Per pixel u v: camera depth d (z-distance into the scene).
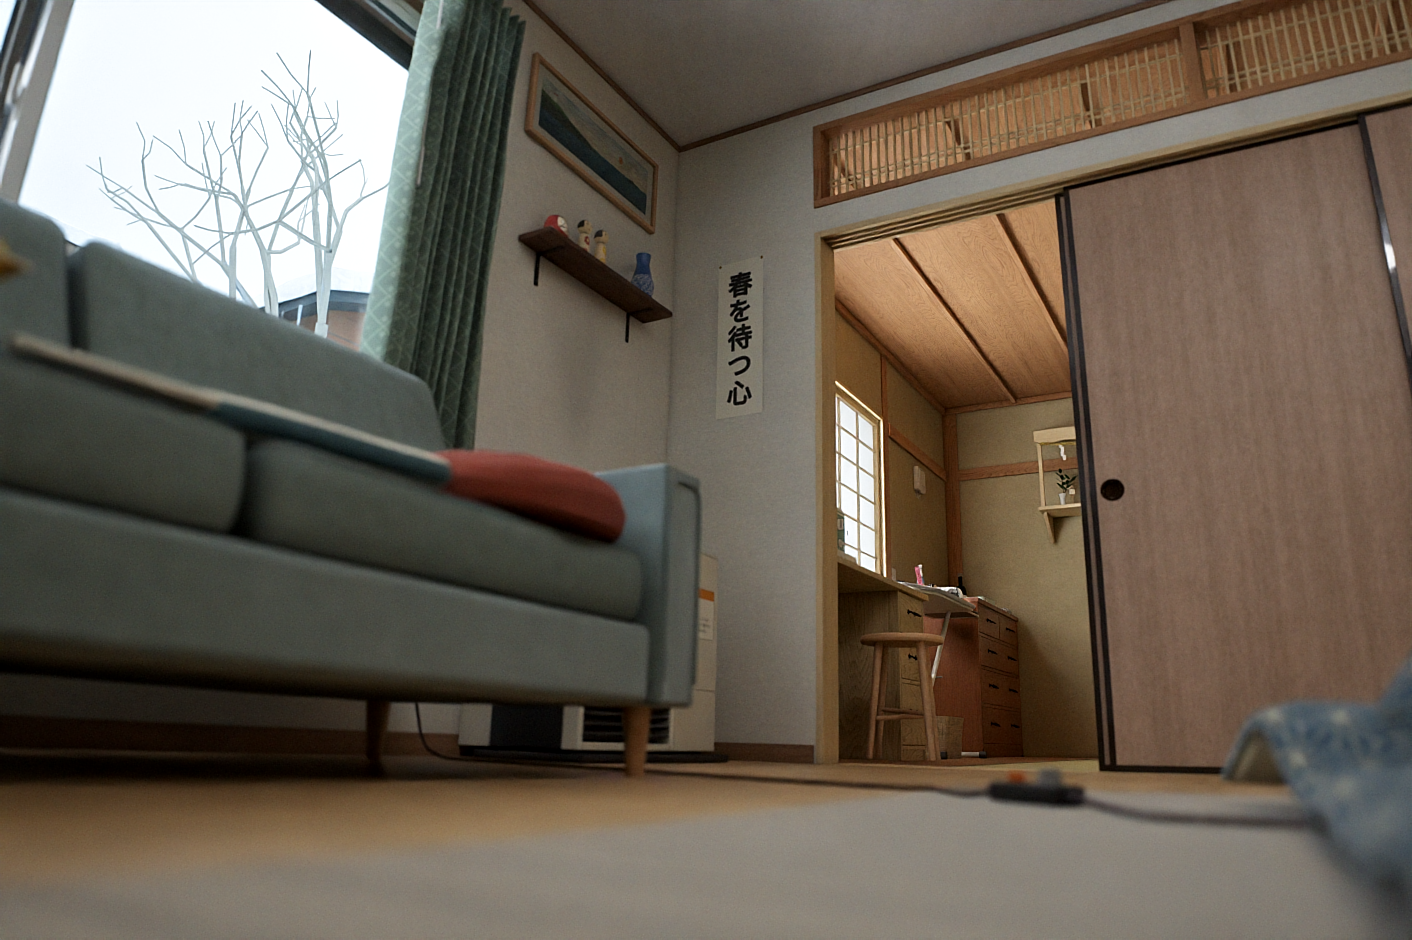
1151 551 2.686
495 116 2.732
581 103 3.324
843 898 0.418
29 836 0.519
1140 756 2.570
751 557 3.286
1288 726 0.940
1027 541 6.388
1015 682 6.053
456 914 0.351
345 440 1.197
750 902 0.401
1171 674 2.581
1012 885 0.465
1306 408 2.567
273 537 1.044
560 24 3.247
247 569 0.997
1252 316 2.696
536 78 3.090
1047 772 1.099
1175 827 0.813
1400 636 2.330
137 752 1.734
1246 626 2.516
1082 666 6.016
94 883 0.371
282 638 1.024
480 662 1.281
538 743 2.362
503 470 1.407
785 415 3.356
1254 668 2.482
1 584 0.791
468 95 2.652
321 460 1.106
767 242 3.581
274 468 1.055
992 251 4.666
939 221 3.350
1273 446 2.588
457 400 2.513
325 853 0.525
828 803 1.056
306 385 1.686
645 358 3.522
